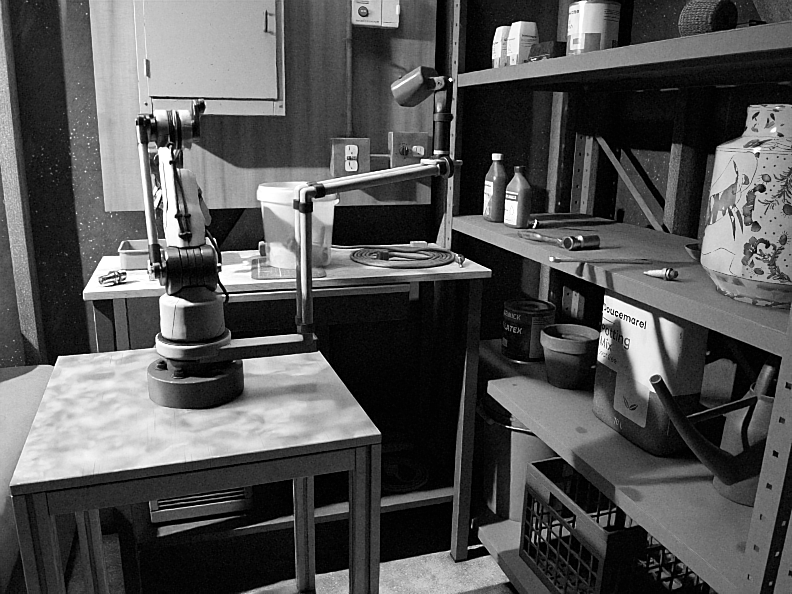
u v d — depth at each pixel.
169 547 1.893
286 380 1.156
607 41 1.339
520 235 1.557
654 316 1.302
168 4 1.538
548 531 1.734
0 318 1.787
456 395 2.294
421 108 1.895
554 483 1.698
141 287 1.407
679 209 1.713
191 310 1.021
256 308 1.497
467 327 1.677
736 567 0.993
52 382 1.123
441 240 2.053
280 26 1.631
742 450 1.147
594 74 1.545
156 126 1.070
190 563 1.825
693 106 1.649
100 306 1.392
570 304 2.141
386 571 1.812
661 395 1.073
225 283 1.456
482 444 2.271
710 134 1.684
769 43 0.841
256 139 1.777
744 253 0.961
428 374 2.054
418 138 1.865
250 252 1.814
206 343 1.036
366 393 2.186
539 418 1.515
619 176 2.056
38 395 1.535
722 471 1.149
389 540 1.951
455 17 1.786
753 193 0.939
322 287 1.530
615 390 1.436
